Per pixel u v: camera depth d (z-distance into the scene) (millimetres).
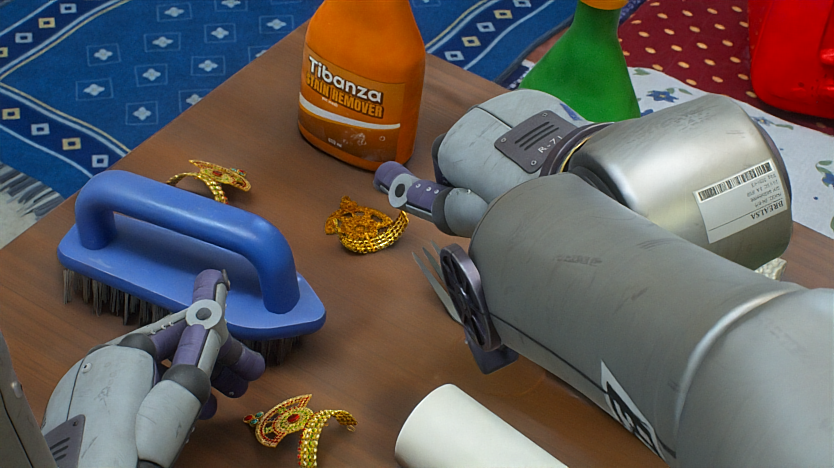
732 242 671
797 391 464
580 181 669
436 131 1185
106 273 990
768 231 678
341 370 1001
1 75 2419
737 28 1950
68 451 804
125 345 844
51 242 1056
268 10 2613
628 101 1062
